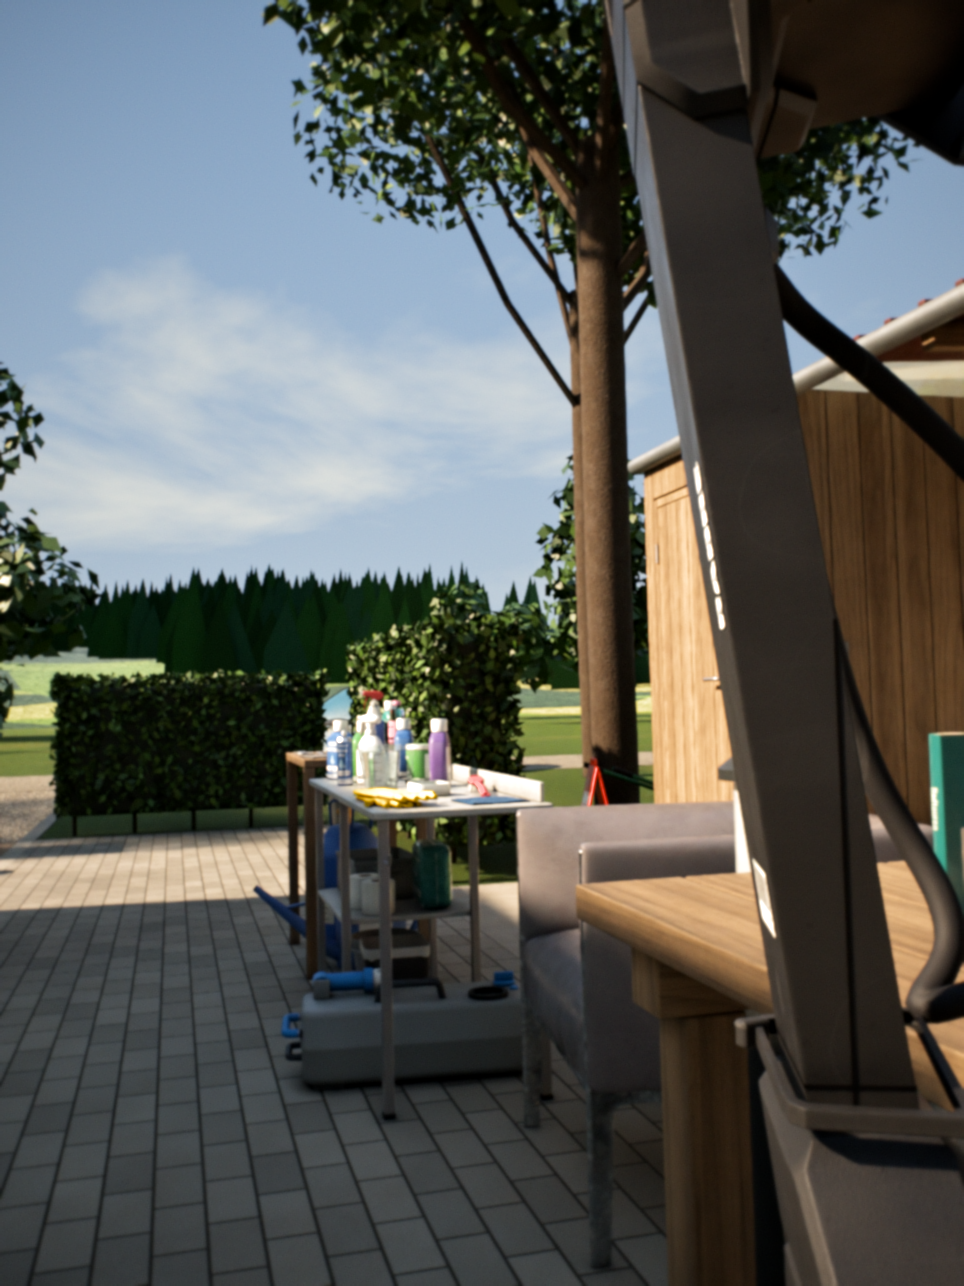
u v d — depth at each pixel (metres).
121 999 3.837
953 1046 0.698
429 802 2.912
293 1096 2.846
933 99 0.280
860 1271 0.193
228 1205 2.234
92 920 5.287
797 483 0.220
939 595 5.000
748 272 0.223
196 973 4.184
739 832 1.561
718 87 0.221
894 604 4.937
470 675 6.383
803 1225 0.204
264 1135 2.593
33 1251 2.064
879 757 0.287
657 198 0.226
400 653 7.078
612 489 8.298
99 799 8.678
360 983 3.034
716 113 0.224
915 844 0.281
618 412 8.367
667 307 0.240
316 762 4.095
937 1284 0.190
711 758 5.634
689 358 0.223
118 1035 3.416
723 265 0.223
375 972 3.049
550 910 2.577
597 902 1.268
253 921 5.163
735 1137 1.169
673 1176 1.195
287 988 3.929
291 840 4.656
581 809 2.644
